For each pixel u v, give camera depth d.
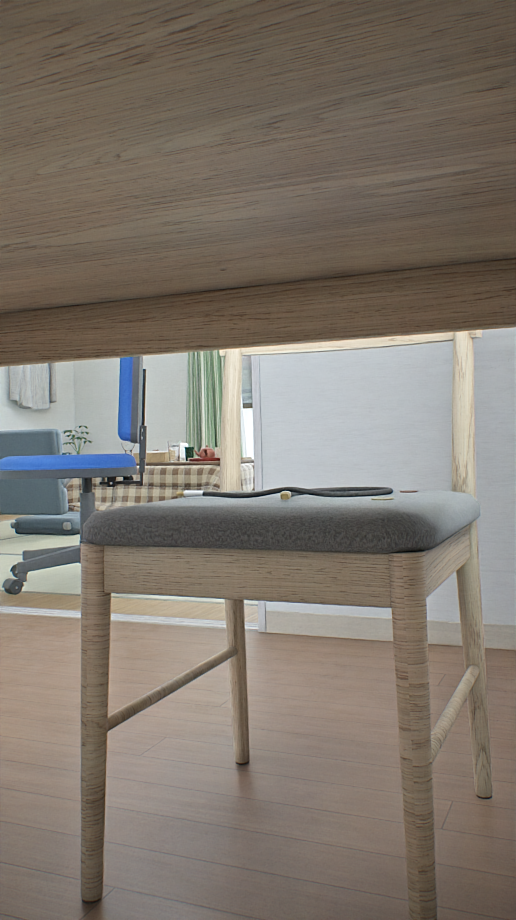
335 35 0.325
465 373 1.134
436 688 1.691
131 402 3.011
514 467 1.979
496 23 0.319
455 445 1.130
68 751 1.390
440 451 2.047
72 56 0.337
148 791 1.220
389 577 0.794
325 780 1.243
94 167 0.470
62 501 4.799
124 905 0.917
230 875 0.975
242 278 0.792
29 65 0.344
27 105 0.383
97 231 0.608
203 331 0.852
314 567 0.824
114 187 0.507
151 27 0.315
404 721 0.781
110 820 1.127
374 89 0.376
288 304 0.815
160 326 0.872
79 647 2.120
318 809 1.145
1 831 1.103
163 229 0.607
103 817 0.930
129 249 0.665
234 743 1.314
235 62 0.346
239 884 0.954
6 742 1.441
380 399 2.104
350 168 0.483
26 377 7.305
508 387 1.980
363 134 0.430
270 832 1.081
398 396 2.086
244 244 0.658
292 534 0.818
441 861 0.995
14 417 7.369
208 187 0.511
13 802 1.193
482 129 0.427
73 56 0.337
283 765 1.305
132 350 0.886
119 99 0.379
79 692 1.727
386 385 2.097
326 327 0.800
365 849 1.029
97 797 0.922
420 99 0.388
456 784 1.216
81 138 0.426
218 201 0.541
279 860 1.007
